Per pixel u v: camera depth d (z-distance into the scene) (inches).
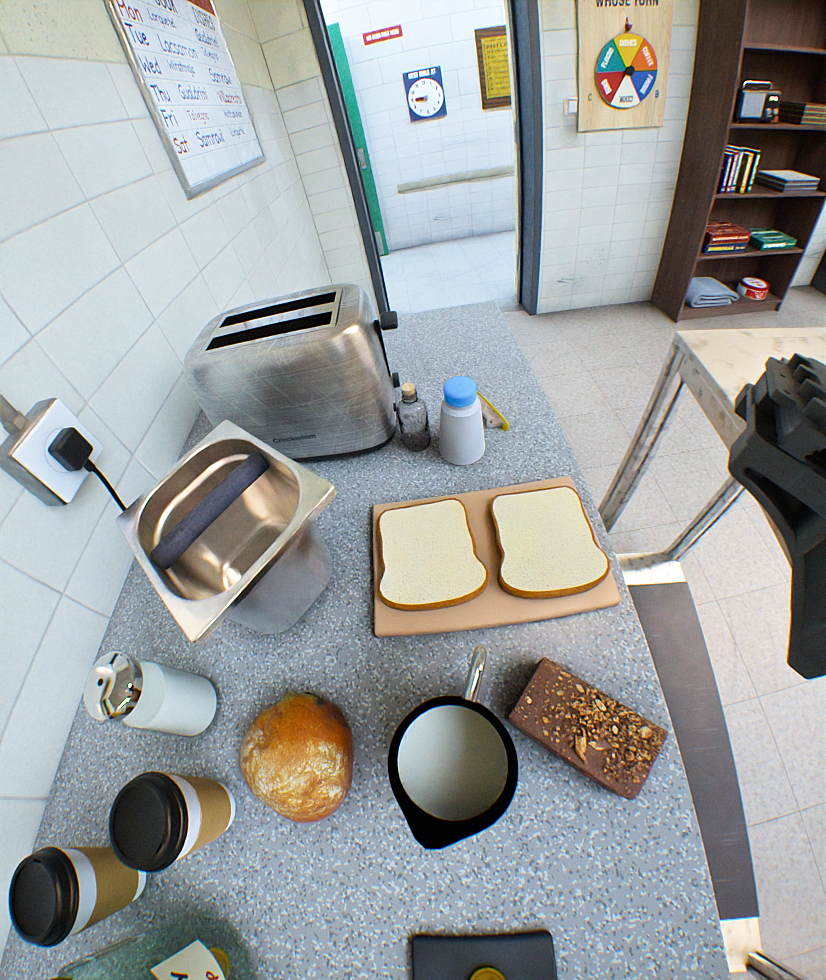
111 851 7.44
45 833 8.67
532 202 68.09
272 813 8.97
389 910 6.45
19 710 10.23
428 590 12.57
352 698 11.35
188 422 25.76
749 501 39.51
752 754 21.48
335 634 13.24
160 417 22.77
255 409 17.50
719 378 14.66
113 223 19.50
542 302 83.80
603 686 9.35
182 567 13.38
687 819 5.91
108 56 18.10
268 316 17.94
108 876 6.47
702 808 16.42
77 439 13.42
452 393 15.24
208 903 7.04
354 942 5.94
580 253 73.81
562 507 13.33
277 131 55.81
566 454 16.23
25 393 13.56
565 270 77.22
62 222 15.76
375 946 5.79
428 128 109.68
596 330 75.91
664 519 42.88
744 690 25.76
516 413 18.95
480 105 102.27
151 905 6.99
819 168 42.90
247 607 10.91
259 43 50.64
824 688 21.79
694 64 42.75
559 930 5.11
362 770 9.55
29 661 11.33
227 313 19.94
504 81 95.24
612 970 4.02
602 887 5.54
